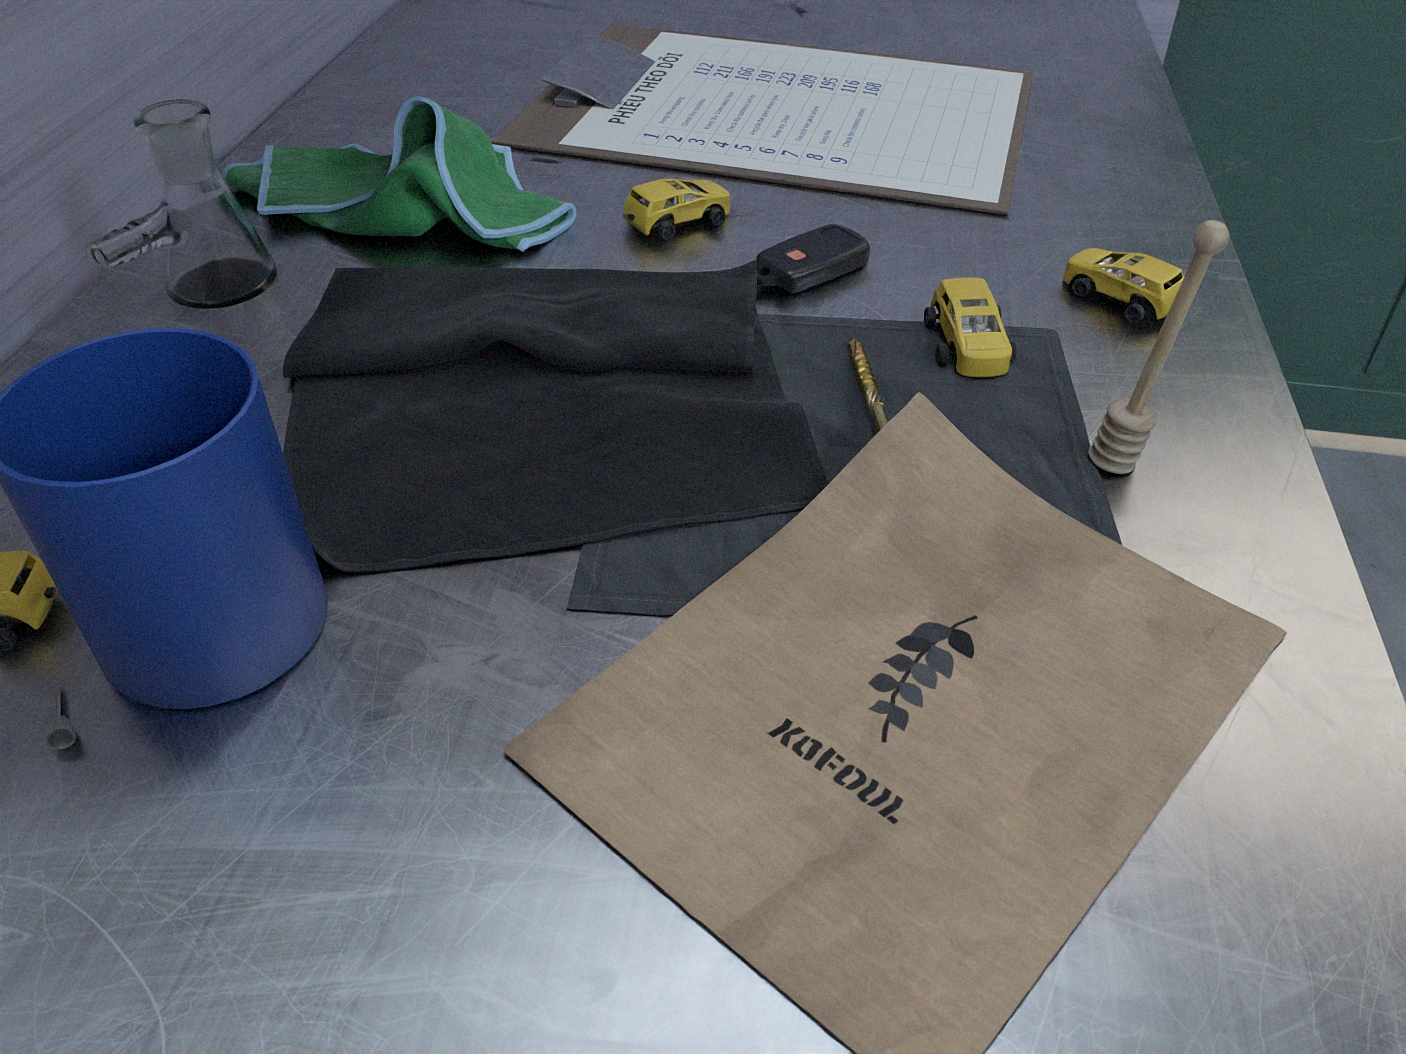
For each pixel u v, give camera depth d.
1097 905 0.326
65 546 0.323
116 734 0.367
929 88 0.768
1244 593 0.420
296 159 0.656
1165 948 0.316
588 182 0.664
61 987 0.304
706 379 0.513
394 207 0.596
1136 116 0.747
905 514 0.442
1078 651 0.396
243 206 0.639
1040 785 0.355
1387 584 1.440
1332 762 0.364
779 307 0.564
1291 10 1.287
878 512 0.442
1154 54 0.834
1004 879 0.331
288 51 0.781
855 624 0.404
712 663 0.391
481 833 0.342
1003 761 0.362
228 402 0.379
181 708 0.372
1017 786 0.355
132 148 0.627
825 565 0.425
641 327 0.520
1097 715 0.376
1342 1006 0.303
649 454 0.472
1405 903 0.326
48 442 0.358
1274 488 0.465
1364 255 1.471
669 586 0.419
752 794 0.352
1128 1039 0.297
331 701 0.378
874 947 0.315
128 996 0.302
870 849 0.338
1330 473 1.605
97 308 0.559
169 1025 0.297
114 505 0.312
